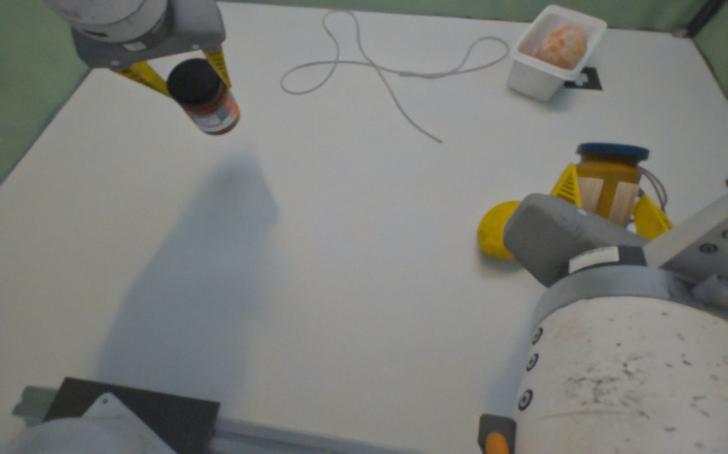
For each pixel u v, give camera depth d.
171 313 0.443
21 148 0.578
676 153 0.564
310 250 0.485
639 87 0.644
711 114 0.607
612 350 0.109
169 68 0.689
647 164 0.554
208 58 0.341
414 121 0.608
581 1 0.705
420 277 0.463
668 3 0.691
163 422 0.351
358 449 0.342
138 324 0.436
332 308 0.443
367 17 0.770
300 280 0.463
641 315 0.117
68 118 0.622
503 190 0.532
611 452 0.087
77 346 0.424
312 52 0.709
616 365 0.104
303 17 0.773
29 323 0.439
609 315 0.122
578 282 0.147
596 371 0.106
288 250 0.485
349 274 0.466
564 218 0.184
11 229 0.508
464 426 0.377
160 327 0.434
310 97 0.642
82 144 0.590
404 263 0.473
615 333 0.114
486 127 0.598
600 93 0.637
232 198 0.531
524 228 0.200
